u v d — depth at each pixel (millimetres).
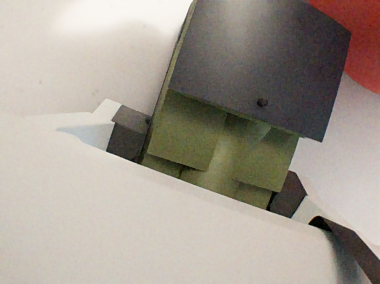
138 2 109
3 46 103
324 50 71
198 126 80
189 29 68
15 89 106
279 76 69
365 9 75
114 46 110
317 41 70
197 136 81
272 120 71
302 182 99
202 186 82
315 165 128
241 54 68
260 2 67
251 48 68
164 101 79
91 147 51
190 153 81
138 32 110
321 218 62
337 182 131
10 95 106
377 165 133
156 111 90
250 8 67
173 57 92
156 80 114
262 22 67
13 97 106
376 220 138
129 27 110
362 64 97
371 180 134
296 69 70
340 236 51
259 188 90
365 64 95
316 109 73
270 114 70
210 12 67
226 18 67
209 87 68
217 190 83
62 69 108
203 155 81
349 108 127
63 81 109
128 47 111
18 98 107
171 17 111
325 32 71
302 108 72
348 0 83
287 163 86
